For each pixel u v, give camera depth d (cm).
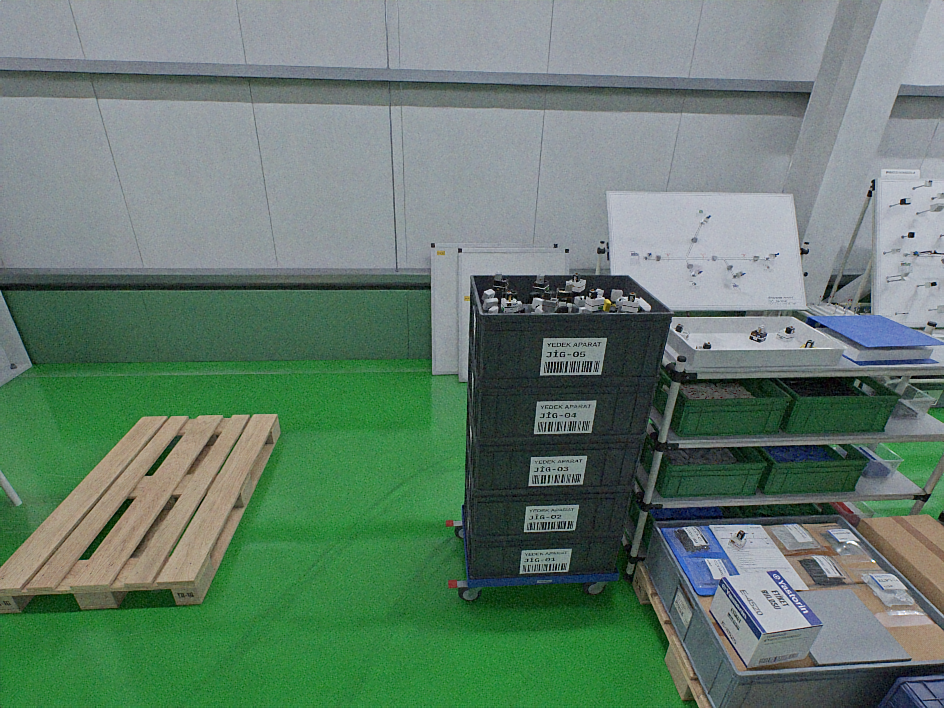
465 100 330.9
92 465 275.2
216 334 381.1
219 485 242.1
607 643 188.4
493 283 169.8
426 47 315.7
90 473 248.0
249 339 384.9
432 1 305.0
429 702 168.2
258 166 340.4
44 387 350.0
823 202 326.7
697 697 160.1
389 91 317.1
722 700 149.1
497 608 200.8
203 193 345.8
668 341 184.6
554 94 333.1
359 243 369.1
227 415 322.9
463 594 200.2
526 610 200.2
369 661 180.3
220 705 165.9
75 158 330.3
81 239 353.9
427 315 386.2
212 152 334.5
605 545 191.3
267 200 351.4
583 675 177.4
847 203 328.2
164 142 329.7
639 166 358.1
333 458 285.3
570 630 192.8
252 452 266.0
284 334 385.0
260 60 312.7
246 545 227.0
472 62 321.3
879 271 329.2
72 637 186.1
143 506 228.3
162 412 324.5
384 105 328.9
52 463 276.0
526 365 152.8
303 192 350.1
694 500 194.8
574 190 362.5
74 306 363.5
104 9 295.6
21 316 364.1
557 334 148.7
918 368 173.3
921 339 175.8
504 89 329.6
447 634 190.3
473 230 370.6
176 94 317.8
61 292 358.2
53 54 303.8
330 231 363.6
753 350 166.1
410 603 202.0
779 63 334.1
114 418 317.1
